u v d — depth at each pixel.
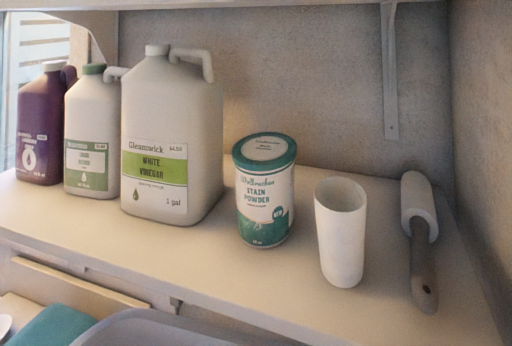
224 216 0.456
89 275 0.777
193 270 0.361
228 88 0.669
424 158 0.536
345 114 0.584
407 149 0.546
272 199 0.394
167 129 0.446
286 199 0.408
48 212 0.474
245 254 0.384
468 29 0.418
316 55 0.608
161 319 0.475
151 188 0.450
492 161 0.348
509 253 0.311
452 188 0.520
